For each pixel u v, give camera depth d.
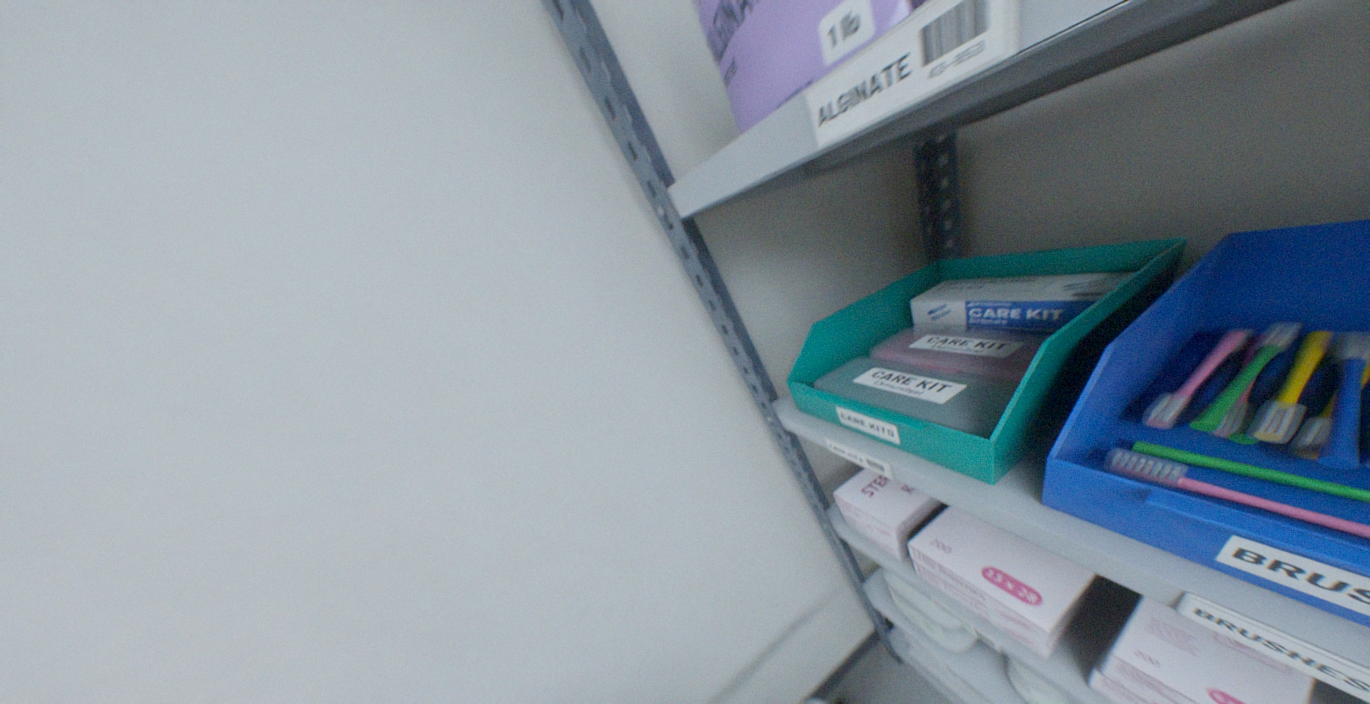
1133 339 0.226
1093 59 0.343
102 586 0.263
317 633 0.342
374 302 0.290
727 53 0.238
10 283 0.208
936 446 0.288
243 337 0.260
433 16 0.258
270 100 0.234
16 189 0.200
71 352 0.226
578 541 0.456
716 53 0.248
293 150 0.245
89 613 0.264
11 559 0.239
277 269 0.258
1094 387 0.212
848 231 0.524
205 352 0.253
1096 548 0.210
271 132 0.238
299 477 0.300
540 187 0.321
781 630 0.790
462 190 0.295
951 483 0.283
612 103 0.274
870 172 0.510
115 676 0.281
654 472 0.483
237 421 0.272
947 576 0.428
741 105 0.259
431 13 0.257
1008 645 0.401
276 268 0.258
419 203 0.285
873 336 0.477
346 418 0.303
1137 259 0.343
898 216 0.567
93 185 0.212
